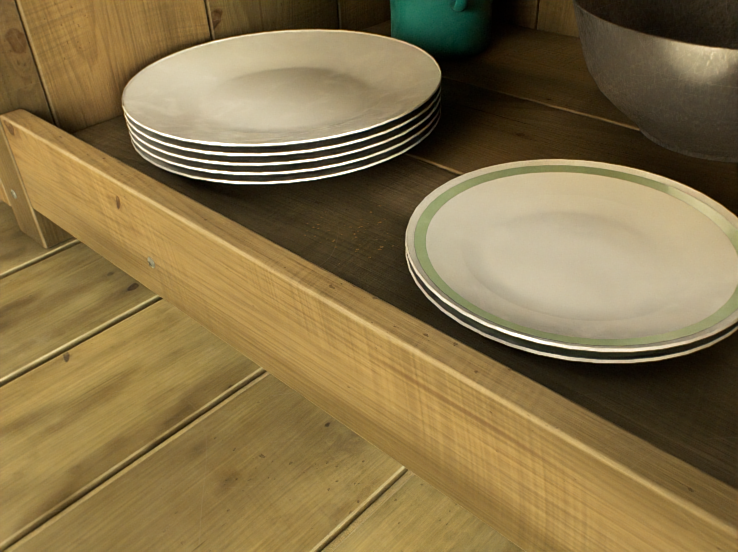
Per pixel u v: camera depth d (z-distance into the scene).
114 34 0.633
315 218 0.495
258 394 0.497
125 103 0.551
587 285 0.395
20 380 0.519
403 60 0.618
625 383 0.351
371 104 0.562
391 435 0.375
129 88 0.578
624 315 0.368
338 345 0.370
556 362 0.366
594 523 0.292
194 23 0.687
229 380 0.510
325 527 0.407
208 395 0.498
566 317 0.367
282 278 0.380
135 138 0.548
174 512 0.420
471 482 0.342
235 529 0.408
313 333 0.383
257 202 0.517
